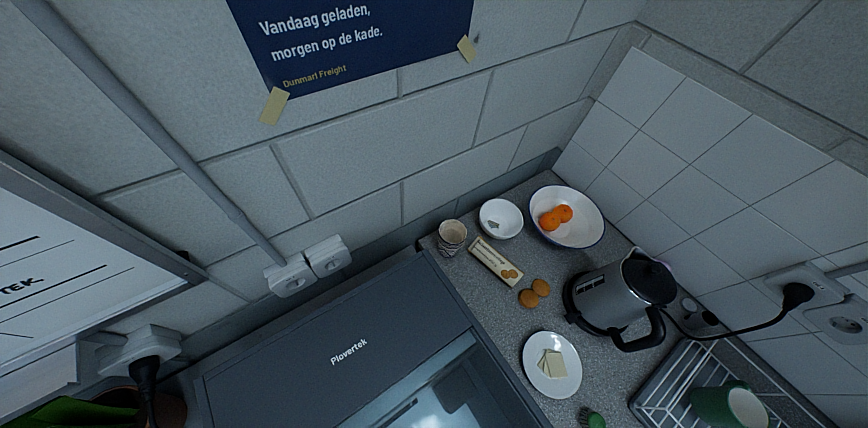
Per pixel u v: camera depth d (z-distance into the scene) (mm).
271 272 558
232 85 297
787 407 689
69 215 267
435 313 489
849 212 518
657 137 723
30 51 208
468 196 882
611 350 729
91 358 478
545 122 800
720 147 629
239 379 416
